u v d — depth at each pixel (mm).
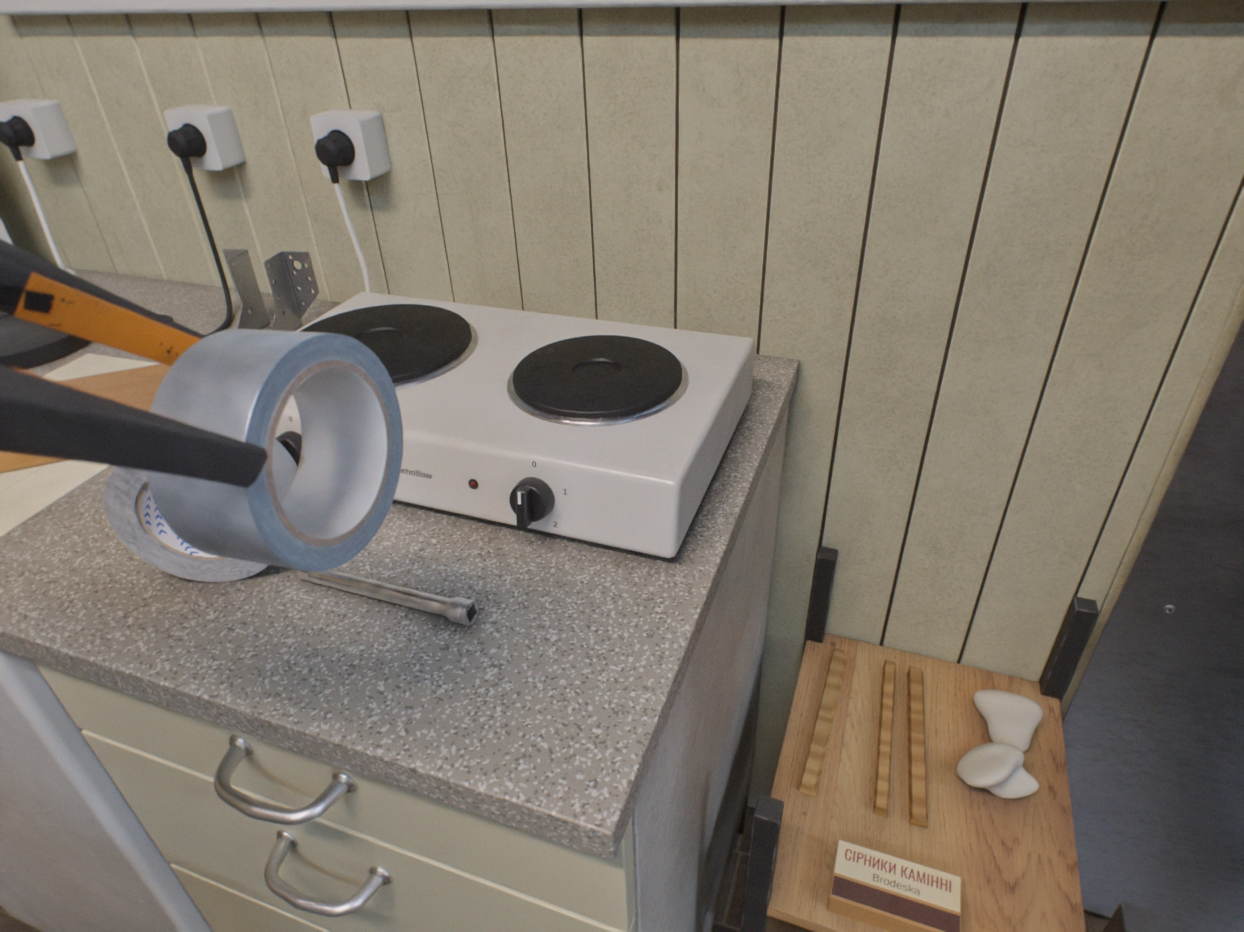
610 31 766
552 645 533
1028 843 827
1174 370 755
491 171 892
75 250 1209
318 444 396
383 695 502
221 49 928
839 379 880
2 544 646
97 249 1191
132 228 1140
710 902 1024
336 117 876
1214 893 1061
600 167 844
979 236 750
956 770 902
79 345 963
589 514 595
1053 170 699
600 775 448
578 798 437
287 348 316
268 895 775
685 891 774
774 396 809
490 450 606
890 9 677
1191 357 744
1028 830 839
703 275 871
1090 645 954
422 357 718
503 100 841
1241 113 633
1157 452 802
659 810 565
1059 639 946
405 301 861
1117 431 804
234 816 689
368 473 385
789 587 1072
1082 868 1124
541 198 888
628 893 520
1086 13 633
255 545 317
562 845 508
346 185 970
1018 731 905
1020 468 868
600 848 431
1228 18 605
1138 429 796
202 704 511
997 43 664
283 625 557
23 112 1035
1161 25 621
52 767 740
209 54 937
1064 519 877
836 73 718
